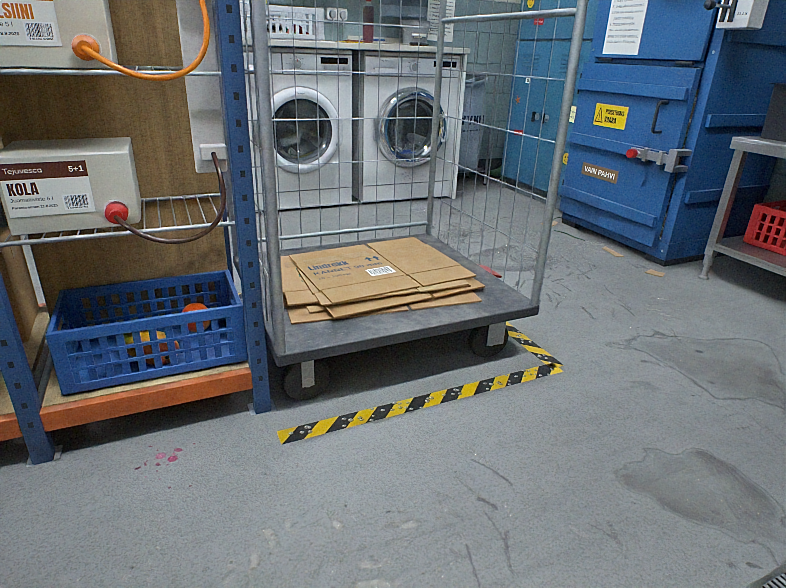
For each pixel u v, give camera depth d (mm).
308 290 1466
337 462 1156
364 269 1583
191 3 949
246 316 1179
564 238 2666
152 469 1114
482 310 1453
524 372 1513
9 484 1058
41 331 1373
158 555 926
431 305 1456
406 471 1139
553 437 1259
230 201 1679
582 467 1169
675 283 2173
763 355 1653
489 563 937
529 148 3278
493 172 3904
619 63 2402
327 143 2827
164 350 1190
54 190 974
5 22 849
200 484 1082
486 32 3596
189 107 1017
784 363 1612
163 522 991
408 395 1393
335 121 2778
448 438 1242
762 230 2085
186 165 1266
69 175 975
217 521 999
